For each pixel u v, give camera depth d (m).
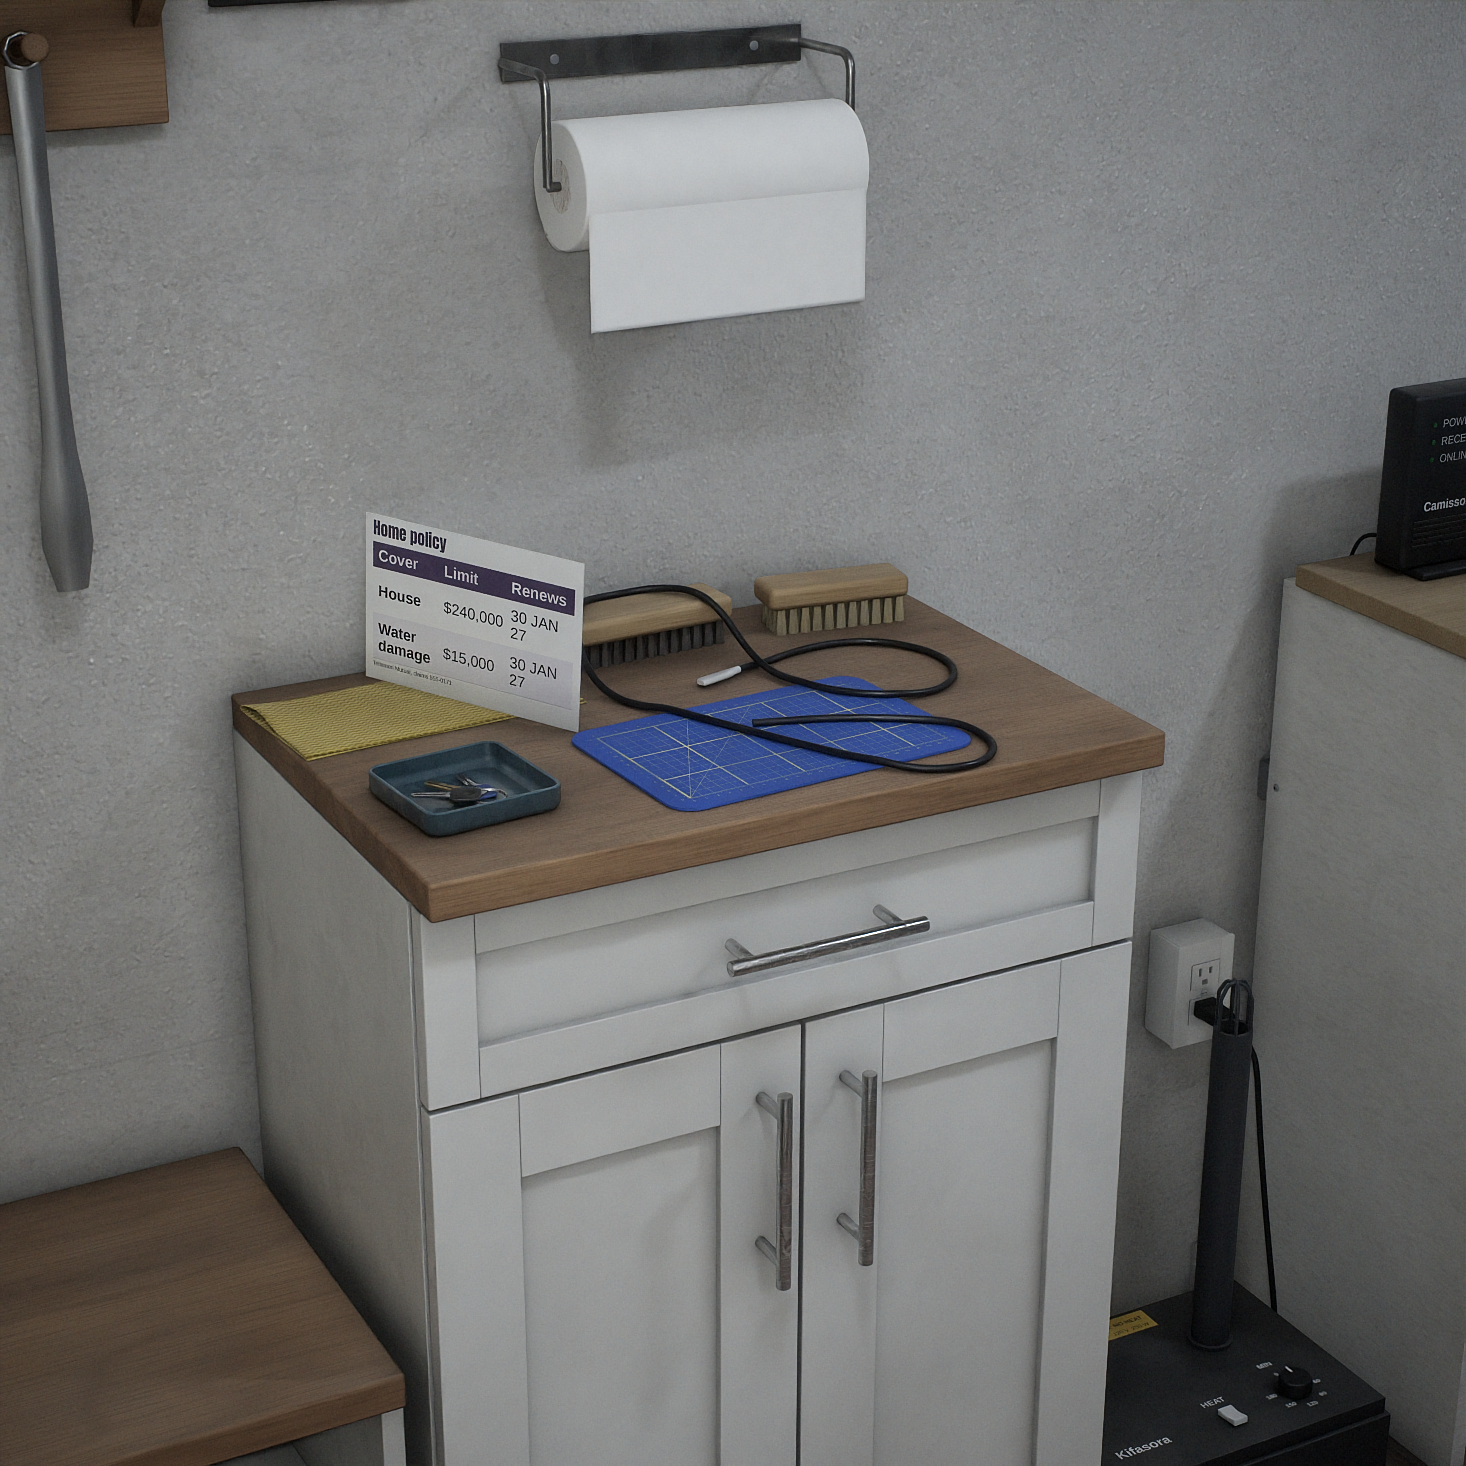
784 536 2.421
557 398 2.271
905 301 2.402
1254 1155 2.903
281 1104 2.289
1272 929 2.807
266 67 2.066
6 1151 2.256
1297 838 2.745
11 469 2.073
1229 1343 2.727
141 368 2.096
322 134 2.103
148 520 2.138
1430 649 2.520
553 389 2.267
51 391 2.021
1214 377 2.592
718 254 2.148
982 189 2.402
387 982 1.982
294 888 2.149
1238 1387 2.665
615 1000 2.011
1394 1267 2.724
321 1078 2.172
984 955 2.156
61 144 2.012
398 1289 2.086
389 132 2.128
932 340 2.428
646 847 1.940
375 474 2.216
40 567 2.109
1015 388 2.487
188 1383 2.026
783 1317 2.179
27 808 2.168
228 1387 2.021
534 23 2.155
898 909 2.110
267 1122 2.338
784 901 2.055
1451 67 2.606
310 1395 2.012
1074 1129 2.263
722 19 2.231
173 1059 2.302
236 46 2.050
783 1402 2.208
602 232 2.095
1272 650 2.739
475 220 2.186
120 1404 2.001
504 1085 1.979
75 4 1.967
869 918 2.099
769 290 2.180
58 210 2.027
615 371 2.289
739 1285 2.146
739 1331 2.162
